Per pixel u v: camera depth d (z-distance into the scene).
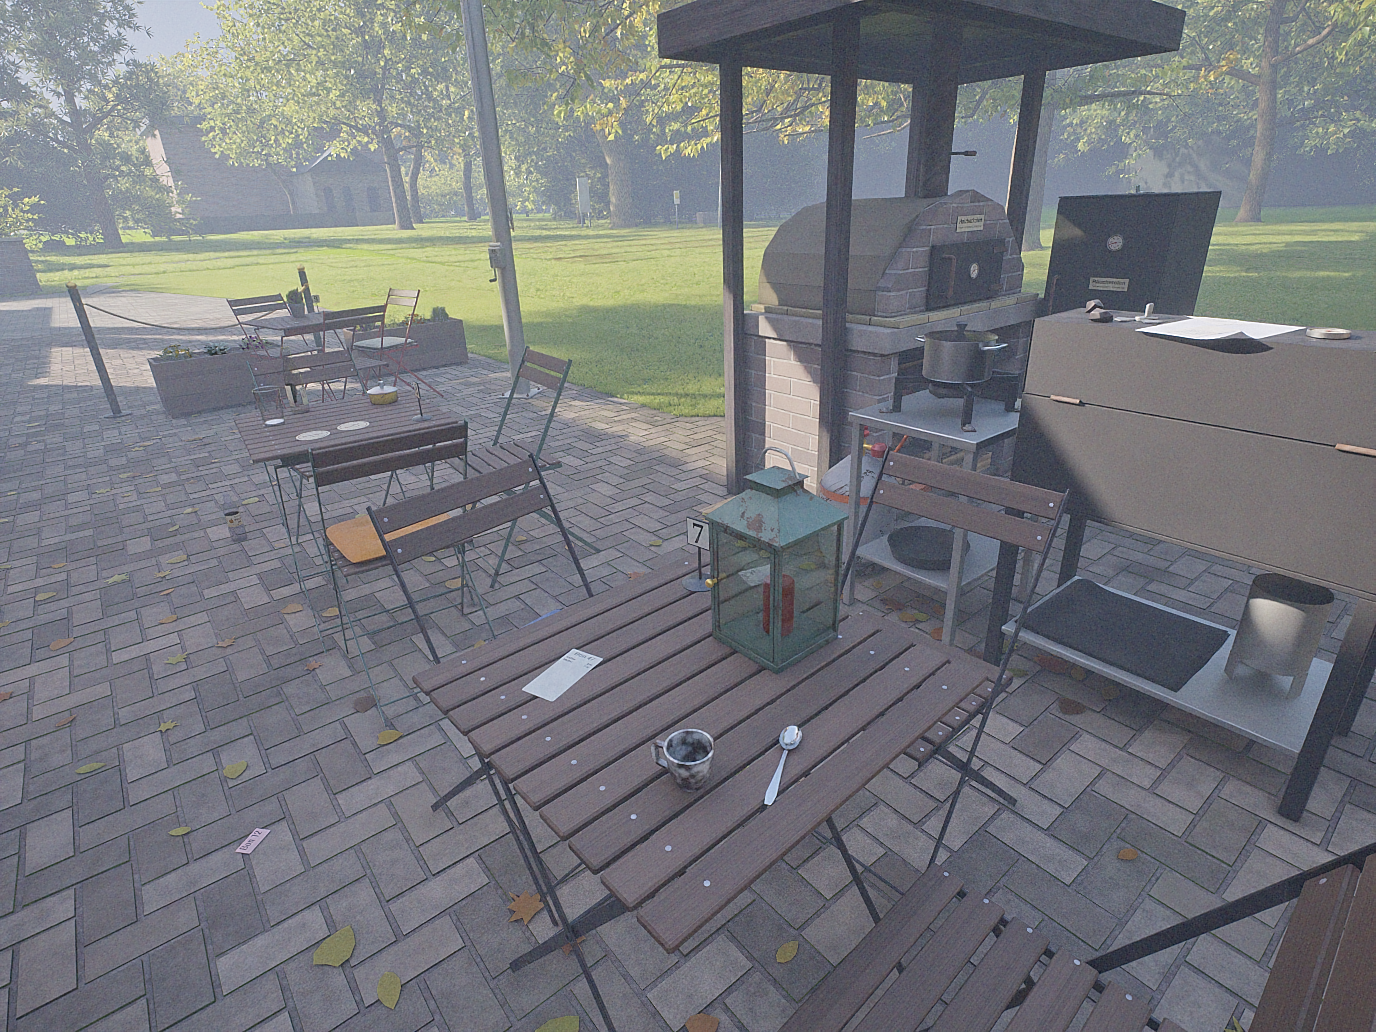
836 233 2.740
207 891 1.616
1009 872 1.590
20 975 1.447
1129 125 44.139
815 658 1.114
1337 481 1.448
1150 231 2.981
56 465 4.532
